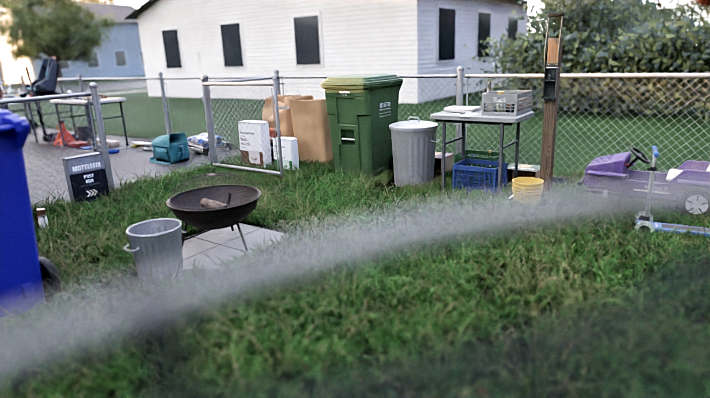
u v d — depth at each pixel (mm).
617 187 441
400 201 4208
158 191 4829
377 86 4822
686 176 3655
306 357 2093
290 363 2060
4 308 2554
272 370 1988
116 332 266
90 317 257
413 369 314
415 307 2579
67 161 4382
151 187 4947
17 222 2554
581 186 4351
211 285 296
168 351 275
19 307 2625
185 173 5261
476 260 2990
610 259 2889
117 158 6889
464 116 4208
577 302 2467
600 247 3243
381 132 5082
